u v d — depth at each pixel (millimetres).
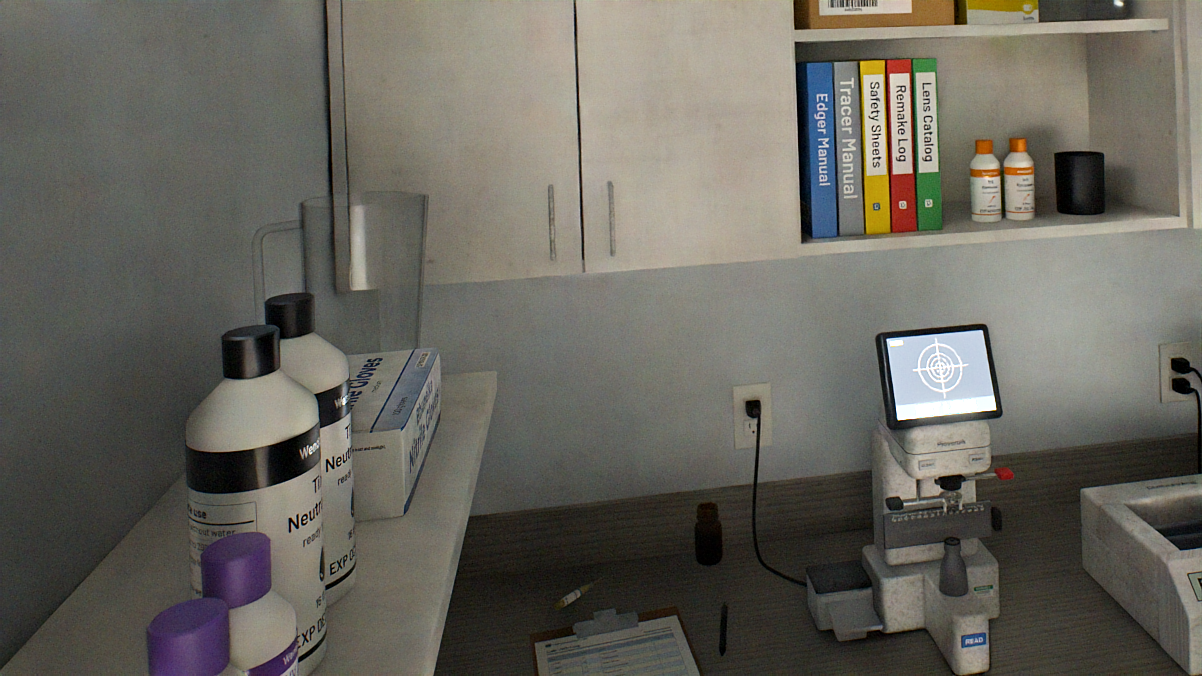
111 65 749
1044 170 1923
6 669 574
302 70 1278
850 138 1591
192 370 884
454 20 1426
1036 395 1936
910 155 1609
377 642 588
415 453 794
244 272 1030
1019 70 1914
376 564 679
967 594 1459
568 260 1455
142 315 787
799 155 1652
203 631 405
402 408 788
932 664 1443
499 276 1437
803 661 1461
